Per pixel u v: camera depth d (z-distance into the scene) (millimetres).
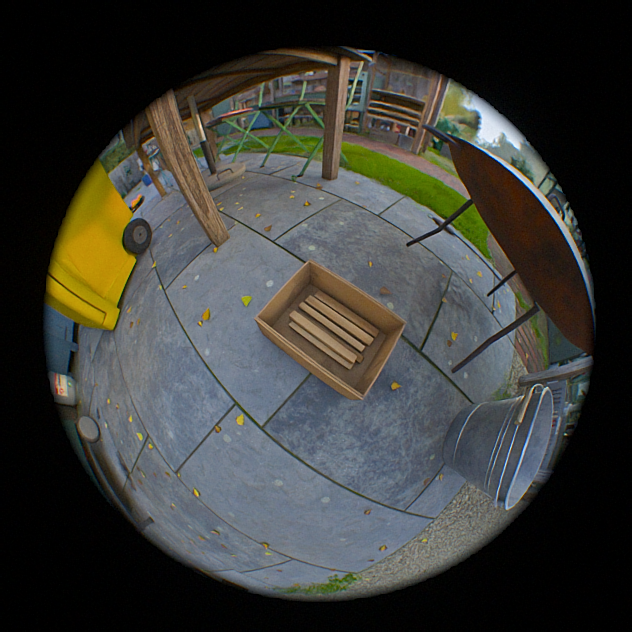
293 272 450
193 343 375
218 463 273
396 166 825
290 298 386
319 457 300
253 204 573
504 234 116
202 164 999
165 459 243
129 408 274
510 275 292
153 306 406
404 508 228
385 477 276
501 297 476
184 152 155
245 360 369
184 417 305
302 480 276
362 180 684
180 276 445
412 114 841
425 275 470
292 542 182
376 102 779
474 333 408
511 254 128
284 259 465
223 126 2104
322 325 392
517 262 121
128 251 401
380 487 265
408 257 491
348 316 387
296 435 317
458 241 564
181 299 416
